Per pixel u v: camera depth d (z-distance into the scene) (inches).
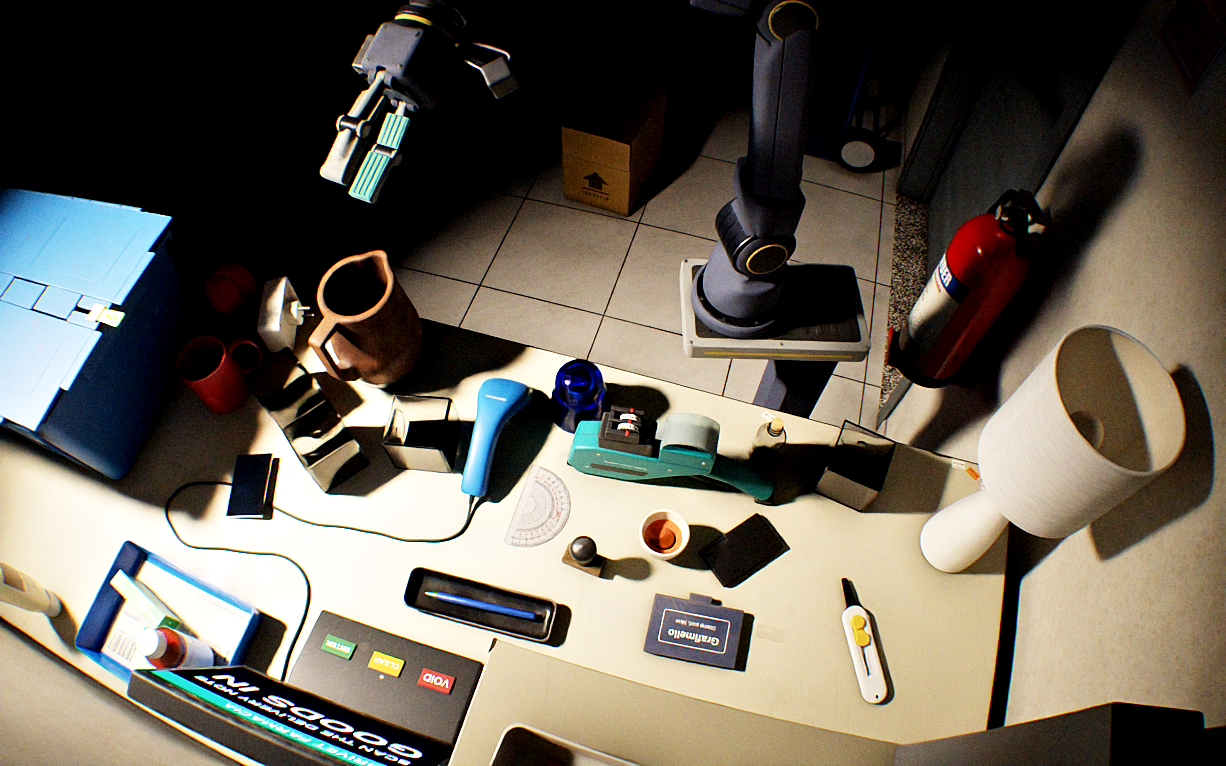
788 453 38.45
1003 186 64.63
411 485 37.34
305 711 24.72
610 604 34.29
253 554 35.13
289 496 36.86
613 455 34.92
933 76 87.59
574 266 90.32
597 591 34.62
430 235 93.02
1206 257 23.88
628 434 33.05
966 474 37.75
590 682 20.33
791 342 37.82
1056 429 21.70
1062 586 30.68
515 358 41.39
